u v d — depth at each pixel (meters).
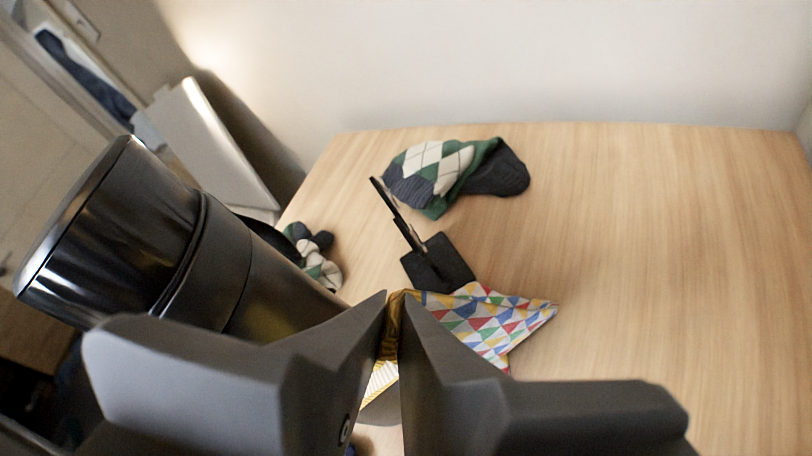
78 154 1.169
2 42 0.792
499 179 0.310
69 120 1.108
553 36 0.286
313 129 0.591
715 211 0.206
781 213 0.175
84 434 1.456
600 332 0.204
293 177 0.800
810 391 0.112
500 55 0.331
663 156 0.255
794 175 0.181
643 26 0.233
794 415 0.111
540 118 0.381
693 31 0.211
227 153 0.660
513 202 0.302
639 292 0.205
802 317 0.135
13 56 0.843
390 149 0.432
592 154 0.293
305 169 0.739
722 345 0.156
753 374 0.137
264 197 0.728
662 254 0.211
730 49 0.203
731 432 0.126
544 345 0.217
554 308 0.179
